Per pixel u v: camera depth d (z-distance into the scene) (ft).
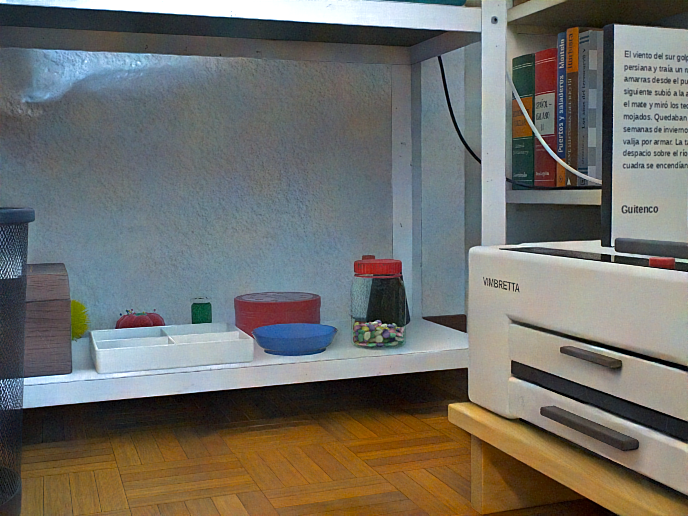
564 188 4.169
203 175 4.594
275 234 4.756
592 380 2.011
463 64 5.081
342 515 2.594
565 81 4.238
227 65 4.597
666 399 1.773
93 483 2.906
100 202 4.420
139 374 3.262
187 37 4.172
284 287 4.796
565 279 2.105
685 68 2.439
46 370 3.244
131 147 4.454
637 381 1.858
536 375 2.264
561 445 2.216
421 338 3.980
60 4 3.059
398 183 4.630
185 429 3.554
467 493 2.770
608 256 2.112
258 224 4.718
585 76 4.062
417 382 4.370
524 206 4.767
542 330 2.416
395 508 2.646
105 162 4.415
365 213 4.933
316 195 4.823
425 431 3.484
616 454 1.931
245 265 4.710
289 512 2.623
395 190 4.627
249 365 3.407
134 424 3.639
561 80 4.266
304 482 2.892
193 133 4.560
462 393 4.124
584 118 4.082
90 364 3.464
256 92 4.662
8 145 4.249
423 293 5.098
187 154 4.557
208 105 4.577
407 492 2.785
